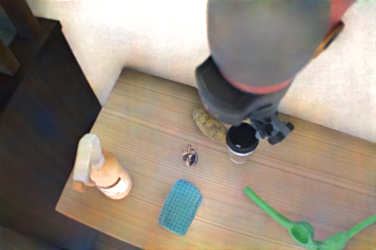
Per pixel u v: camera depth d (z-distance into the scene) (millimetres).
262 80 263
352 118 722
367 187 720
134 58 835
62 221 1116
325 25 217
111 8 683
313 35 215
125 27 730
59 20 785
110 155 638
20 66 727
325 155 760
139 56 819
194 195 716
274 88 299
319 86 671
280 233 692
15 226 837
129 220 720
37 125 842
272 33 209
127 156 783
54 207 1039
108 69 934
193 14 621
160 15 655
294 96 737
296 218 703
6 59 671
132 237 703
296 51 222
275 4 198
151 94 849
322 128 789
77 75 969
